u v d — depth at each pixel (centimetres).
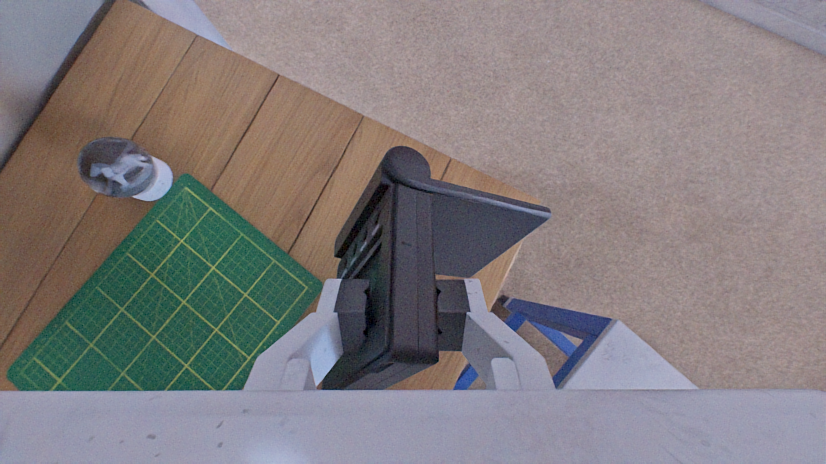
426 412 7.1
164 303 41.2
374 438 6.6
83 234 42.5
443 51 124.9
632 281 114.7
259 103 44.5
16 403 7.2
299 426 6.8
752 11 122.2
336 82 123.6
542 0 127.3
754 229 116.7
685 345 112.1
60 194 43.1
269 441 6.6
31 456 6.3
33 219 42.7
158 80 44.9
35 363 40.4
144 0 49.6
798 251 115.7
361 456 6.4
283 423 6.9
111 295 41.3
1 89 41.2
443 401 7.3
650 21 126.1
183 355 40.4
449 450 6.5
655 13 126.5
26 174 43.4
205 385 40.0
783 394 7.5
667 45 124.9
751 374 111.0
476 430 6.8
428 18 126.5
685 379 50.0
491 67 124.1
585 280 114.8
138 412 7.0
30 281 41.8
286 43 125.5
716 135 120.7
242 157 43.6
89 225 42.6
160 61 45.2
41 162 43.6
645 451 6.5
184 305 41.1
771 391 7.6
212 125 44.1
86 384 40.1
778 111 121.7
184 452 6.4
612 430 6.8
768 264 115.2
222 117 44.3
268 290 41.3
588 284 114.6
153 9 51.3
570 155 120.0
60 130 44.1
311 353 9.9
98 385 40.1
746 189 118.4
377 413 7.0
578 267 115.3
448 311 10.6
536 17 126.4
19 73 42.1
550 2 127.2
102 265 41.8
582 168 119.5
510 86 123.2
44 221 42.7
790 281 114.5
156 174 40.9
